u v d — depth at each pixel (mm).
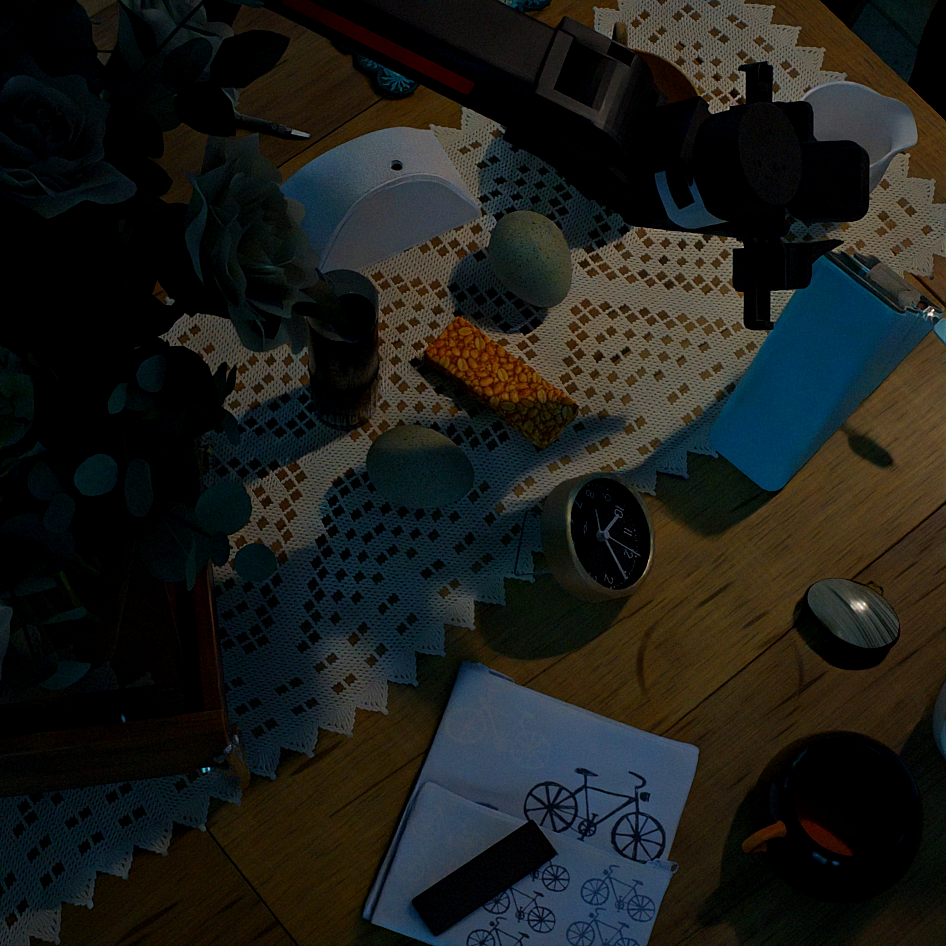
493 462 1536
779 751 1430
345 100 1662
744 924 1408
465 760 1433
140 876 1402
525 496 1526
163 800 1421
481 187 1632
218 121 981
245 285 983
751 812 1422
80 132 943
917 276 1621
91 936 1384
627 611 1496
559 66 1214
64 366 992
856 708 1474
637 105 1233
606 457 1542
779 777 1393
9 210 950
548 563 1452
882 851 1367
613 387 1568
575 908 1393
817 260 1423
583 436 1548
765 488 1533
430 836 1406
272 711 1450
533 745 1440
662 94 1270
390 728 1452
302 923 1394
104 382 964
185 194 1620
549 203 1632
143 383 995
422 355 1569
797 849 1374
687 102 1241
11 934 1379
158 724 1325
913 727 1470
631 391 1565
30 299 958
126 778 1394
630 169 1244
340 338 1407
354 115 1657
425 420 1547
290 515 1514
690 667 1480
